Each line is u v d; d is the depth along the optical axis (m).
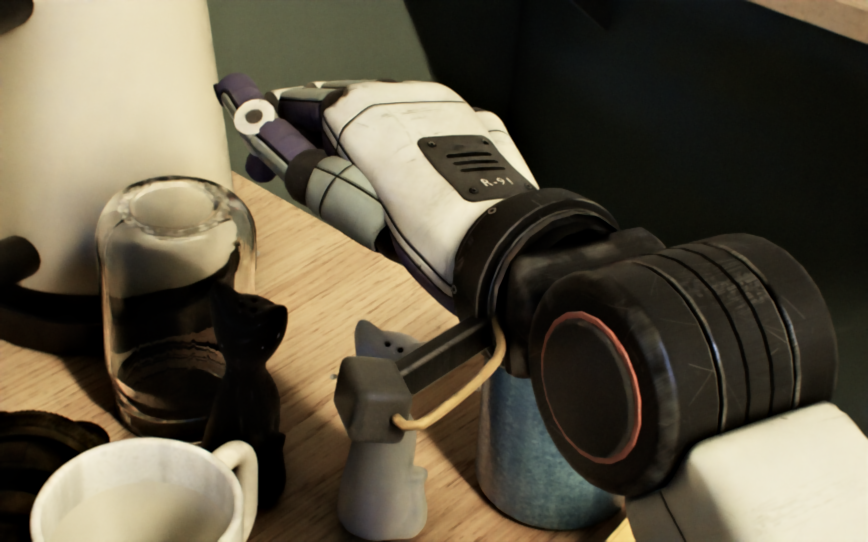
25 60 0.726
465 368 0.809
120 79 0.735
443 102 0.560
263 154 0.561
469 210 0.507
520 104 1.729
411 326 0.839
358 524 0.685
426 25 1.549
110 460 0.600
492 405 0.688
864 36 1.065
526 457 0.683
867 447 0.423
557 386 0.442
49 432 0.650
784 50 1.461
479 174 0.522
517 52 1.700
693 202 1.612
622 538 0.619
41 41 0.719
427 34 1.557
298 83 1.430
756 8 1.464
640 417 0.415
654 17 1.551
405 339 0.654
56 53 0.722
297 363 0.803
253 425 0.689
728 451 0.409
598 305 0.422
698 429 0.413
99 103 0.737
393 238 0.522
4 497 0.623
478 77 1.666
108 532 0.621
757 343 0.422
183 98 0.765
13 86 0.735
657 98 1.590
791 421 0.424
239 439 0.687
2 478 0.640
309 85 0.606
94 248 0.774
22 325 0.789
